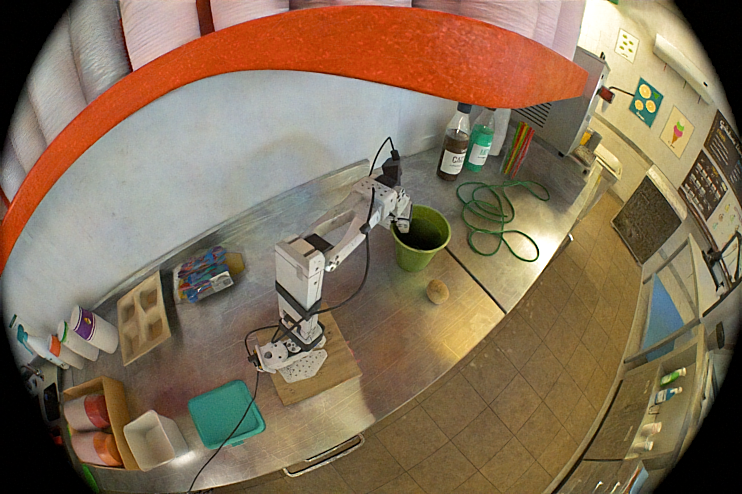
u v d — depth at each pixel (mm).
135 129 253
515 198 682
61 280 211
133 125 245
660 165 1368
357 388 368
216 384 340
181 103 294
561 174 672
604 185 1081
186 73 143
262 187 548
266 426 306
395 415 1039
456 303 473
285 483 728
